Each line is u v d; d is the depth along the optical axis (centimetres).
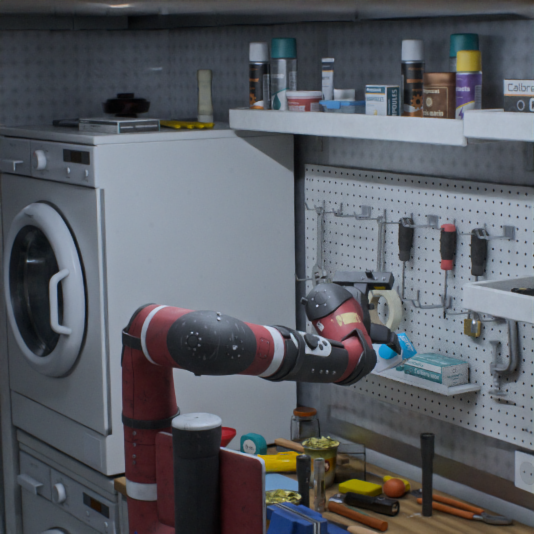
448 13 280.9
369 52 338.2
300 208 369.8
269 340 238.7
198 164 349.1
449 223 313.6
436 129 282.9
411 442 339.5
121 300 342.1
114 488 344.7
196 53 407.2
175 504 230.4
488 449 315.8
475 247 304.0
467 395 316.5
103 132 347.2
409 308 331.1
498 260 303.3
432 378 312.3
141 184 341.1
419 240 325.4
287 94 331.9
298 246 372.4
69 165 345.4
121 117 361.0
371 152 341.5
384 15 298.3
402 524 308.3
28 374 381.6
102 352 341.2
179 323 233.6
